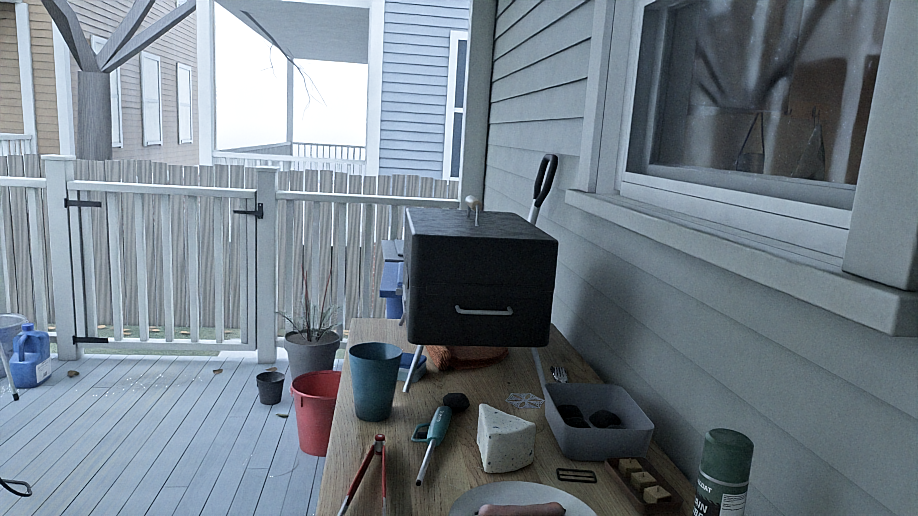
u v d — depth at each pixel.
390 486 0.918
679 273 1.121
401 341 1.555
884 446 0.660
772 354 0.858
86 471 2.288
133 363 3.308
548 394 1.134
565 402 1.195
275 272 3.337
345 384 1.273
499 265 1.208
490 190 3.181
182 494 2.186
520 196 2.448
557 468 0.993
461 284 1.204
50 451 2.407
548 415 1.143
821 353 0.753
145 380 3.105
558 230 1.924
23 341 2.901
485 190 3.328
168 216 3.216
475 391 1.279
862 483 0.681
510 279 1.216
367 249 3.379
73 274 3.205
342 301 3.420
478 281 1.209
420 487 0.920
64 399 2.846
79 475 2.260
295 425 2.740
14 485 2.176
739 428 0.924
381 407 1.110
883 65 0.644
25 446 2.431
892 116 0.631
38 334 2.970
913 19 0.610
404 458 0.999
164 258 3.255
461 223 1.364
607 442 1.017
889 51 0.637
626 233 1.380
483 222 1.402
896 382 0.644
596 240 1.557
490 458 0.963
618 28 1.498
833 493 0.733
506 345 1.244
